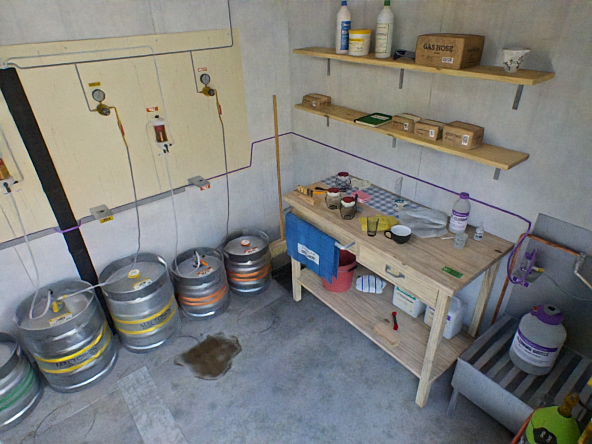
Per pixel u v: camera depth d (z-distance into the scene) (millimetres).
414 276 1790
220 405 2133
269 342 2506
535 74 1479
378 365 2331
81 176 2158
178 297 2694
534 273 1765
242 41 2476
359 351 2424
